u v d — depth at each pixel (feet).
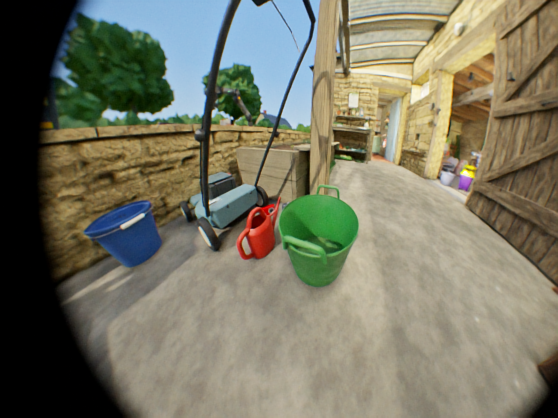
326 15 1.292
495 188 1.607
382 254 1.564
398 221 2.339
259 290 0.950
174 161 1.350
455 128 14.154
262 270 1.180
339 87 9.239
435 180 6.015
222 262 1.089
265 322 0.688
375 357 0.495
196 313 0.499
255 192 2.041
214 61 0.482
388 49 6.167
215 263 1.036
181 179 1.523
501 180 1.470
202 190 0.948
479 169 2.304
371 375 0.387
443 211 2.633
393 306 0.868
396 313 0.796
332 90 1.766
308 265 0.870
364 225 2.245
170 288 0.521
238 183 3.247
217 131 2.286
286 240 0.738
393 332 0.645
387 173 6.540
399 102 9.325
